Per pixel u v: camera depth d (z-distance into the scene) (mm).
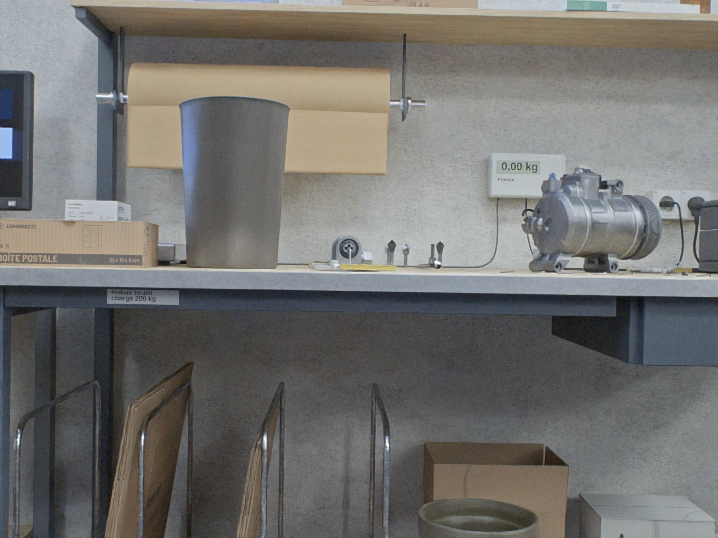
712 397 2276
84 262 1507
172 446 2031
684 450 2277
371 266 1516
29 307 1604
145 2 1934
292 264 2158
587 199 1752
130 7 1937
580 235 1716
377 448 2259
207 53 2229
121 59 2104
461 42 2199
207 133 1530
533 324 2262
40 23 2218
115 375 2240
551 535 1980
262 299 1478
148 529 1892
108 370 2167
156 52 2226
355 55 2237
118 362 2239
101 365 2167
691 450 2278
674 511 2066
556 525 1980
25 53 2218
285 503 2256
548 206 1761
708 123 2262
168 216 2235
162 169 2232
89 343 2236
